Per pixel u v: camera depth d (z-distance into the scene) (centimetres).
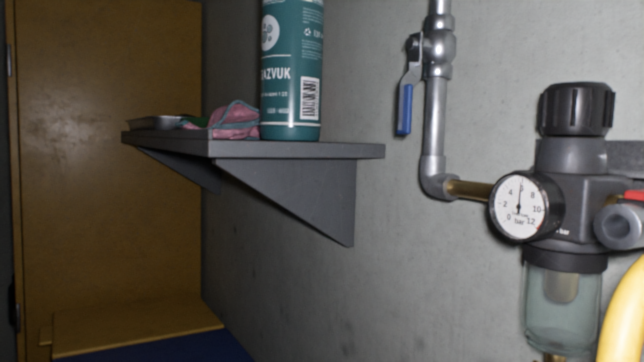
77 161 125.7
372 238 67.5
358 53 69.5
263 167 62.7
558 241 33.3
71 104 123.7
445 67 46.1
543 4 43.0
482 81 49.3
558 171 33.7
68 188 125.3
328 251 78.7
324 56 78.4
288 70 58.3
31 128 119.8
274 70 58.8
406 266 60.9
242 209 115.5
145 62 131.7
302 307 87.7
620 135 37.3
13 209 119.7
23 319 123.2
